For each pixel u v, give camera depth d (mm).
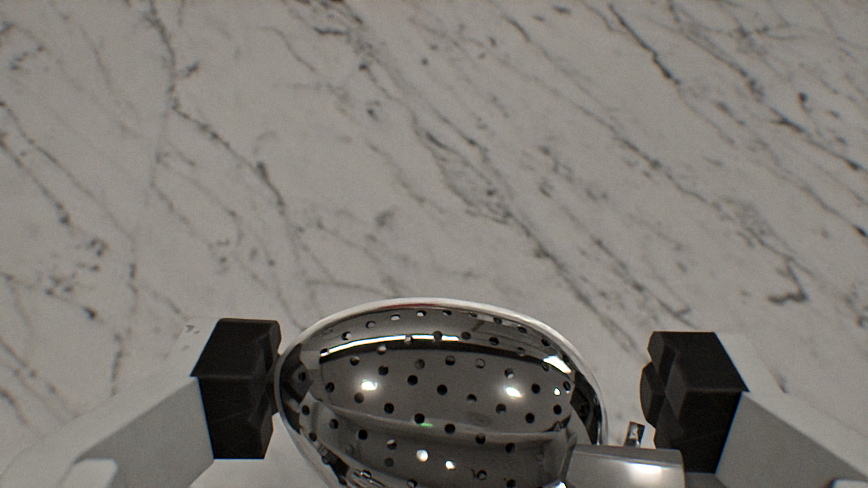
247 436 103
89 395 279
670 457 96
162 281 299
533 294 305
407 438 100
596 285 308
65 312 292
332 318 112
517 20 363
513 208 321
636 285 309
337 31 355
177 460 98
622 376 293
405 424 100
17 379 280
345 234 312
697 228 322
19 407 276
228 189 318
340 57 349
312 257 307
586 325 301
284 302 298
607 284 309
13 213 308
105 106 331
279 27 354
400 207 318
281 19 356
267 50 348
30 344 286
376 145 330
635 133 340
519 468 100
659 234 320
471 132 336
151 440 92
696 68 357
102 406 90
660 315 304
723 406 98
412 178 324
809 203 330
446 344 104
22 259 300
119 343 288
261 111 334
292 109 336
